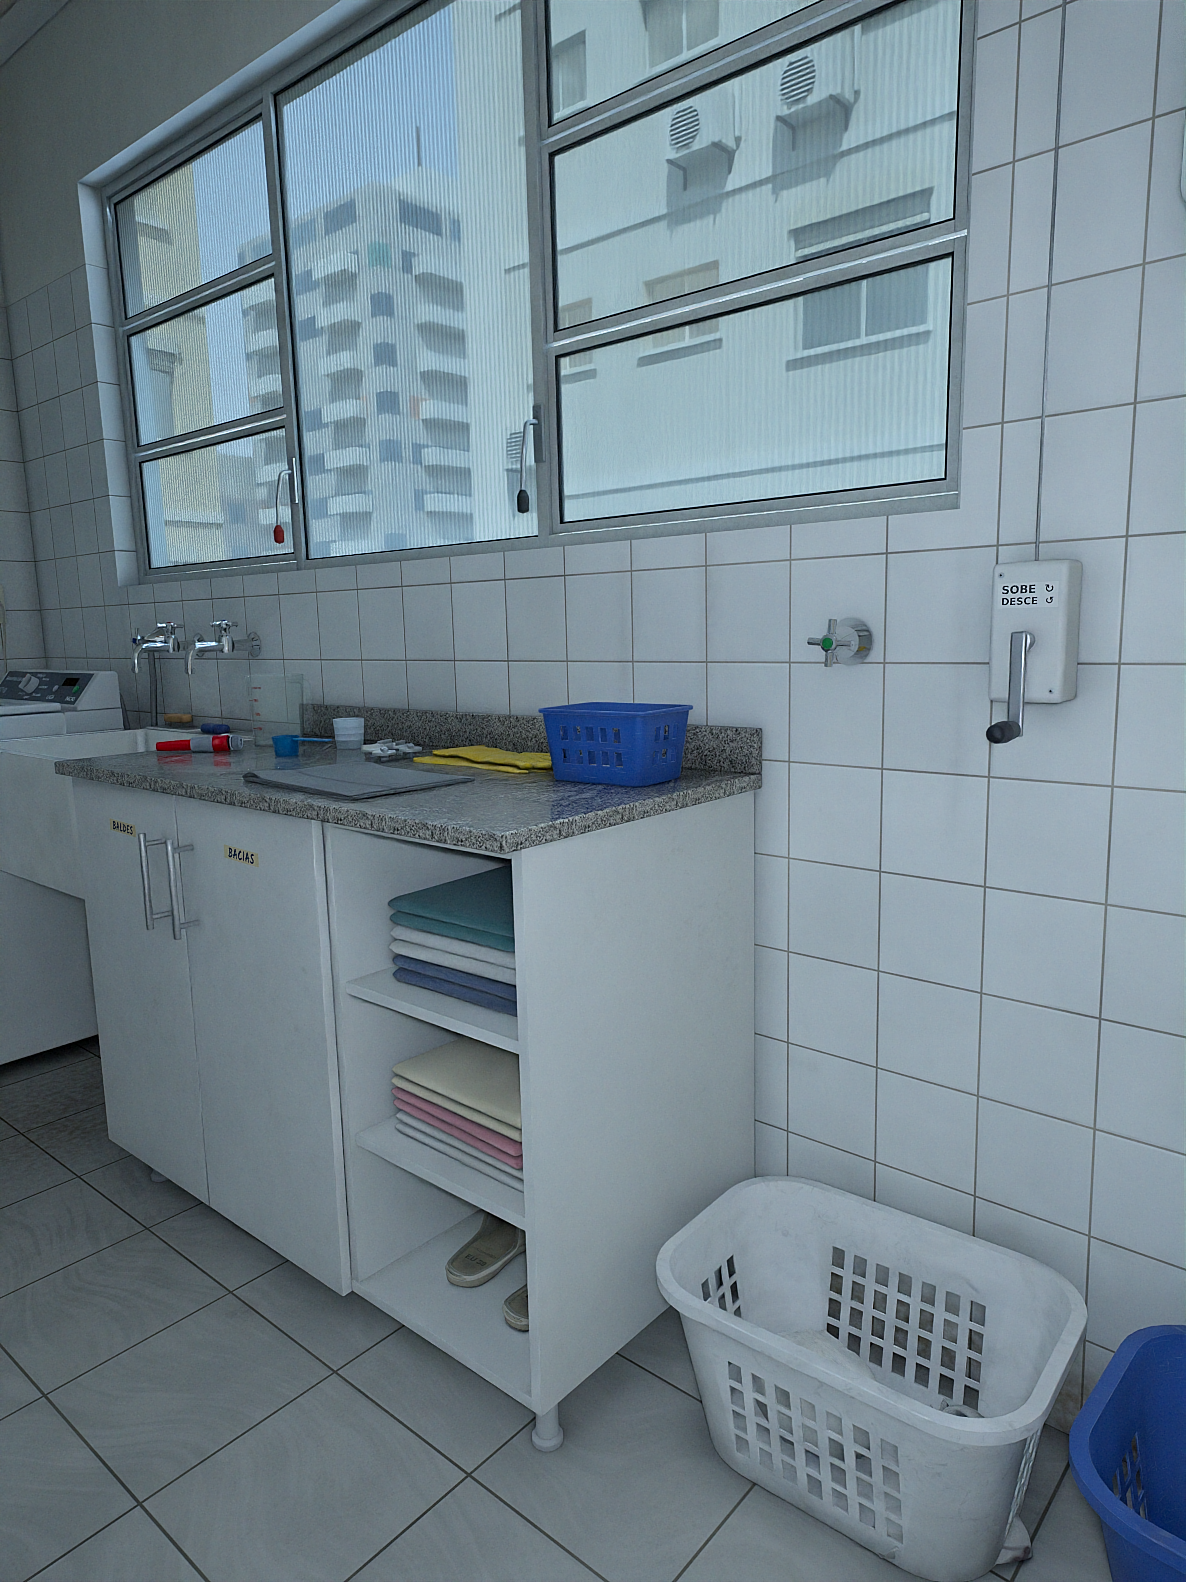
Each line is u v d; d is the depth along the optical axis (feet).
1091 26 3.857
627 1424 4.755
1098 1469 3.593
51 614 10.546
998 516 4.299
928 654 4.573
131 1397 5.014
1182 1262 4.226
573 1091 4.358
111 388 9.327
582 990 4.347
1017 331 4.158
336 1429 4.774
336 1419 4.833
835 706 4.904
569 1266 4.437
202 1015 5.777
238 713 8.446
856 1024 5.062
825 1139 5.270
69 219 9.159
